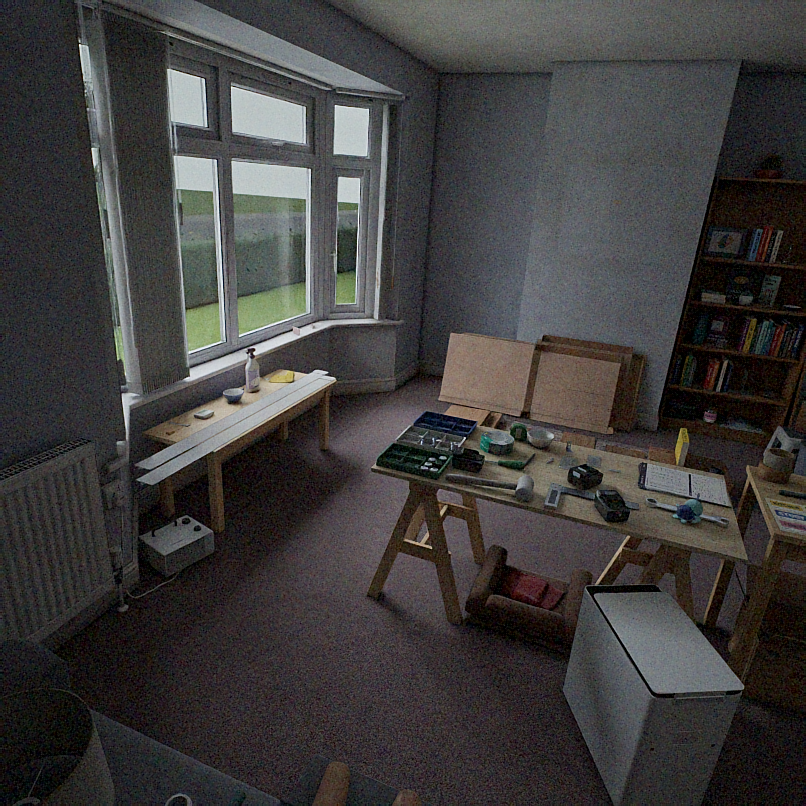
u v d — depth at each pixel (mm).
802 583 2145
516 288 4758
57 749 1199
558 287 4261
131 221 2463
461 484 2030
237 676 1972
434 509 2143
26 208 1660
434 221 4837
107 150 2343
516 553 2745
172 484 3028
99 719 1310
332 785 746
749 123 3844
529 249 4253
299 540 2734
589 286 4178
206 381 3157
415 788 1644
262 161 3450
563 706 1940
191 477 3163
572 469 2060
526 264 4668
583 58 3682
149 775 1187
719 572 2269
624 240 3998
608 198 3953
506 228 4638
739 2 2487
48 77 1648
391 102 4003
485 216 4669
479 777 1687
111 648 2052
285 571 2513
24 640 1353
